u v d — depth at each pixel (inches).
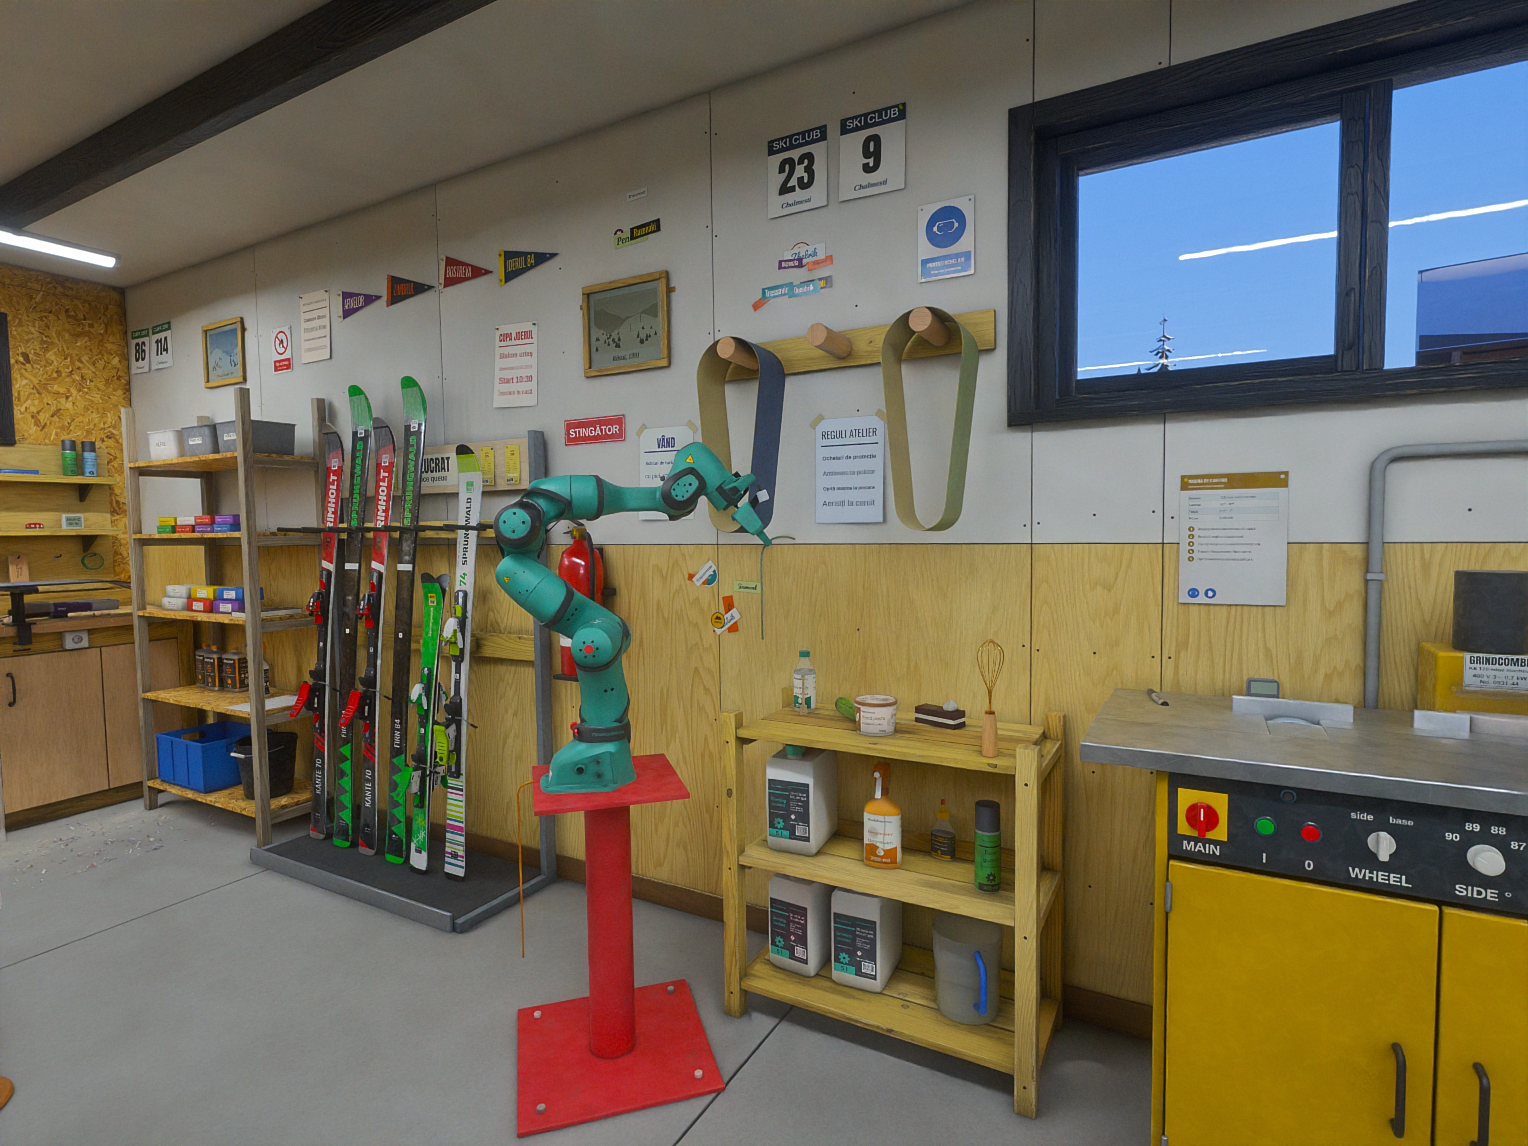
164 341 159.92
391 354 125.85
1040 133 77.95
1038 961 66.48
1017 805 65.52
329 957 93.30
